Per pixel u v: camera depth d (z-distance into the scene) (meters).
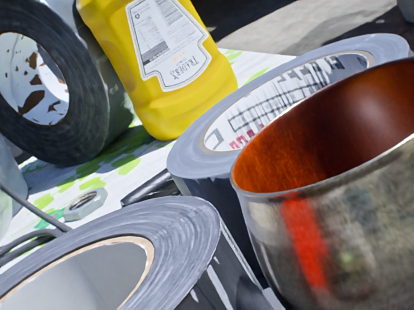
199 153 0.369
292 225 0.233
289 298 0.248
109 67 0.602
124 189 0.554
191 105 0.589
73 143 0.652
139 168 0.578
